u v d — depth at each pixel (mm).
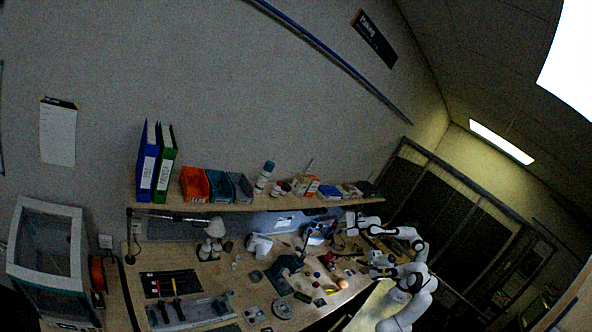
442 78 2107
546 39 580
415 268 1069
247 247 1432
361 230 3203
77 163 530
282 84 1099
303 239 1890
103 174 650
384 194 3009
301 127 1350
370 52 1384
